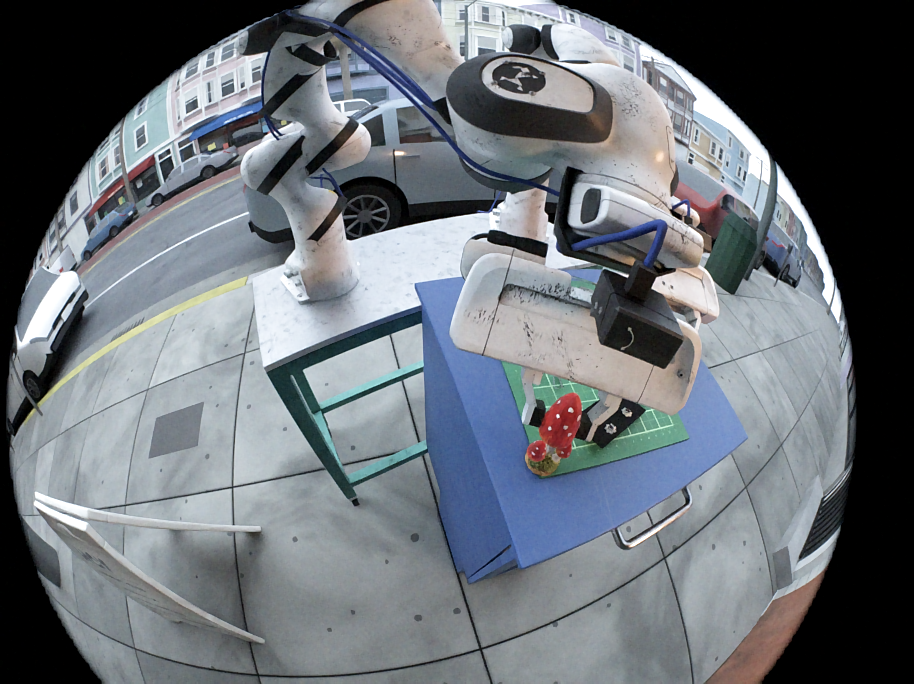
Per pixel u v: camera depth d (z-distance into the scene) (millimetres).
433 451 743
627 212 108
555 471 286
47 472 1141
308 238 543
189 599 959
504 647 944
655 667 778
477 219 902
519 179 207
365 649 943
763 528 1024
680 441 299
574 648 910
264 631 942
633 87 87
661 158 115
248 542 1152
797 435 1351
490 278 201
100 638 596
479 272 202
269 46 124
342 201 531
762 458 1285
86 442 1369
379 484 1320
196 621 708
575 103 103
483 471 345
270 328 621
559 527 258
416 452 1169
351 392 1316
